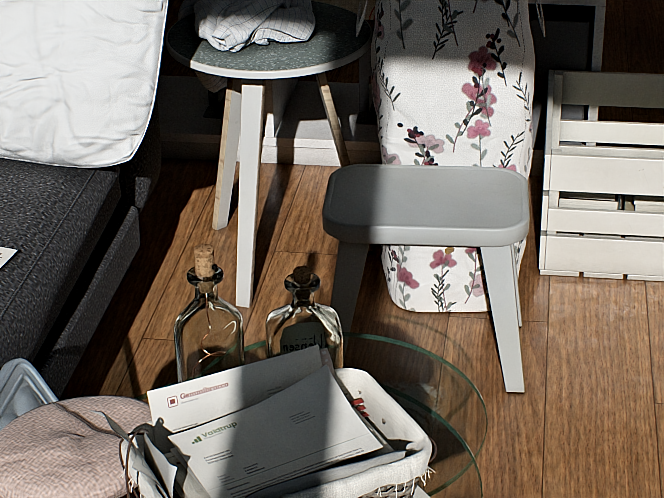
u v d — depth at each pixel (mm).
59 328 2482
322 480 1519
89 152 2540
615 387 2740
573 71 3352
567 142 3444
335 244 3231
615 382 2755
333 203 2676
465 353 2848
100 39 2489
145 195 2929
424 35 2690
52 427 1769
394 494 1570
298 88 3802
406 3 2667
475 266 2925
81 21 2481
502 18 2675
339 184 2742
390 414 1635
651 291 3039
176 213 3369
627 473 2517
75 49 2486
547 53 3349
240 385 1640
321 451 1565
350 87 3803
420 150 2809
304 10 2871
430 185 2733
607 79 3346
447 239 2593
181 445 1568
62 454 1710
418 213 2638
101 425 1785
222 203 3256
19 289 2285
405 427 1608
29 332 2282
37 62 2499
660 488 2480
